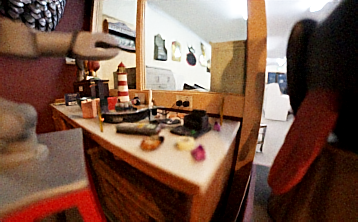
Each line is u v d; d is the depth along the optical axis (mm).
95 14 1383
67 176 215
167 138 438
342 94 181
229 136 453
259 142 1799
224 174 509
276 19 2418
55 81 1287
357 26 163
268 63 7741
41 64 1126
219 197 521
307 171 238
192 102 793
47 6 969
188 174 256
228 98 667
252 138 624
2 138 196
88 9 1427
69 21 1275
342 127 204
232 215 744
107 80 1218
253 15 521
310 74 244
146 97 1013
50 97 1261
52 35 245
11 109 207
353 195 181
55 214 743
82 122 595
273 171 298
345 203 187
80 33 284
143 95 1016
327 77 199
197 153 305
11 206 141
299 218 233
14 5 839
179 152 346
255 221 298
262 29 514
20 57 220
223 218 786
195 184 227
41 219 699
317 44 210
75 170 238
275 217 283
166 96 899
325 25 196
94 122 602
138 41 1011
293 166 238
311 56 231
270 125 3111
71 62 1393
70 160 271
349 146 210
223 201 723
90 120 635
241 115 642
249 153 642
